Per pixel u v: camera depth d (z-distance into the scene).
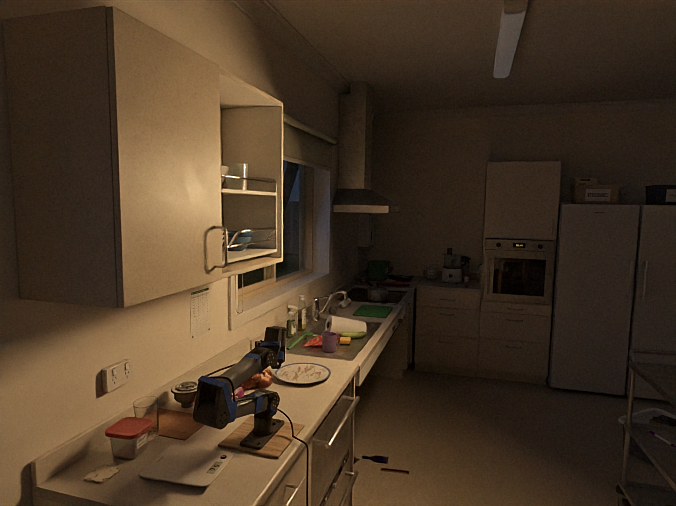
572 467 2.925
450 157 4.832
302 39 2.771
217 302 2.111
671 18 2.411
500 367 4.331
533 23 2.503
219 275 1.494
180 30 1.764
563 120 4.490
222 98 1.833
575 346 4.030
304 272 3.545
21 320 1.189
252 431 1.505
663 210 3.736
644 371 2.322
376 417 3.577
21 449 1.204
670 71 3.334
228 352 2.186
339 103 3.791
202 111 1.361
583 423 3.527
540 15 2.397
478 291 4.282
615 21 2.460
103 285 1.095
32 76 1.095
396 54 3.047
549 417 3.620
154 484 1.245
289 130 2.778
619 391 3.964
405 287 4.316
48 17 1.064
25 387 1.208
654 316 3.830
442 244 4.946
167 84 1.202
